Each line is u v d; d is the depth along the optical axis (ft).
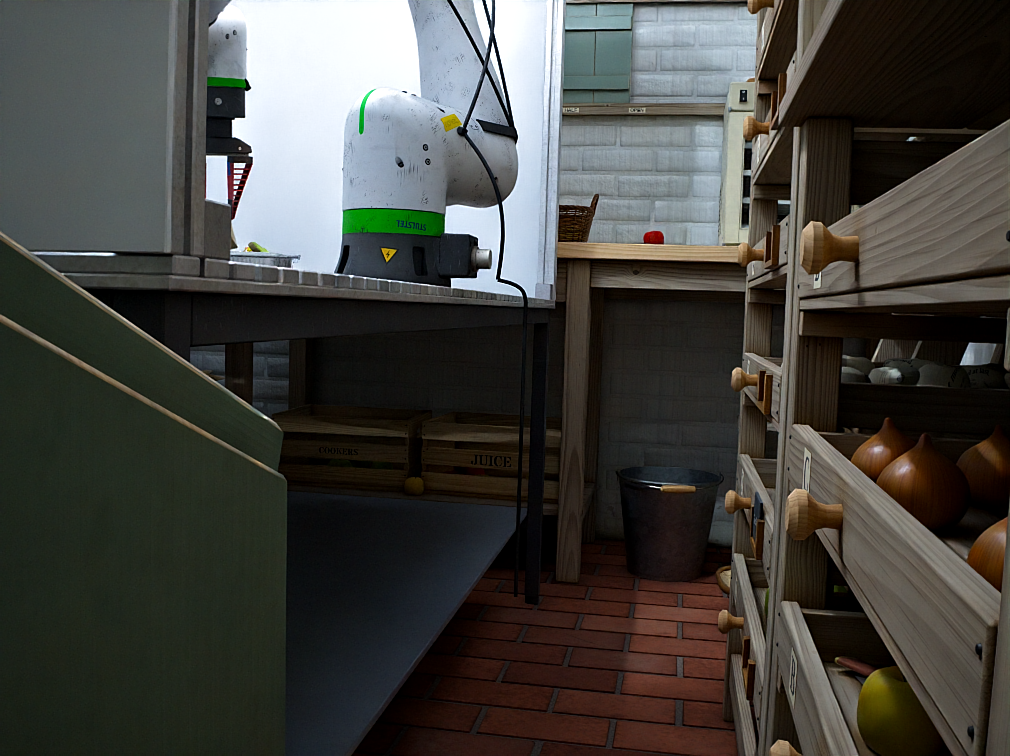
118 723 0.603
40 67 1.761
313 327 2.579
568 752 5.056
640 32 9.492
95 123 1.749
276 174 7.903
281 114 7.861
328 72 7.768
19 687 0.506
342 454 8.872
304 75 7.805
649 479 9.077
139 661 0.626
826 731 2.072
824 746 2.057
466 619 7.231
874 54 2.214
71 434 0.545
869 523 1.728
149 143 1.733
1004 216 1.061
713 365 9.588
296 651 4.335
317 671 4.107
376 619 4.827
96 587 0.575
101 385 0.572
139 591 0.623
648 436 9.751
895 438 2.656
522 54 7.489
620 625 7.174
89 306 0.625
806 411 2.995
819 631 2.978
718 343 9.563
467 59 4.518
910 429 3.302
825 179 2.937
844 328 2.895
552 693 5.862
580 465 8.163
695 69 9.423
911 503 2.264
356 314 2.927
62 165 1.766
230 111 5.393
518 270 7.612
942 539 2.247
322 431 8.885
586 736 5.258
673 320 9.630
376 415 9.788
